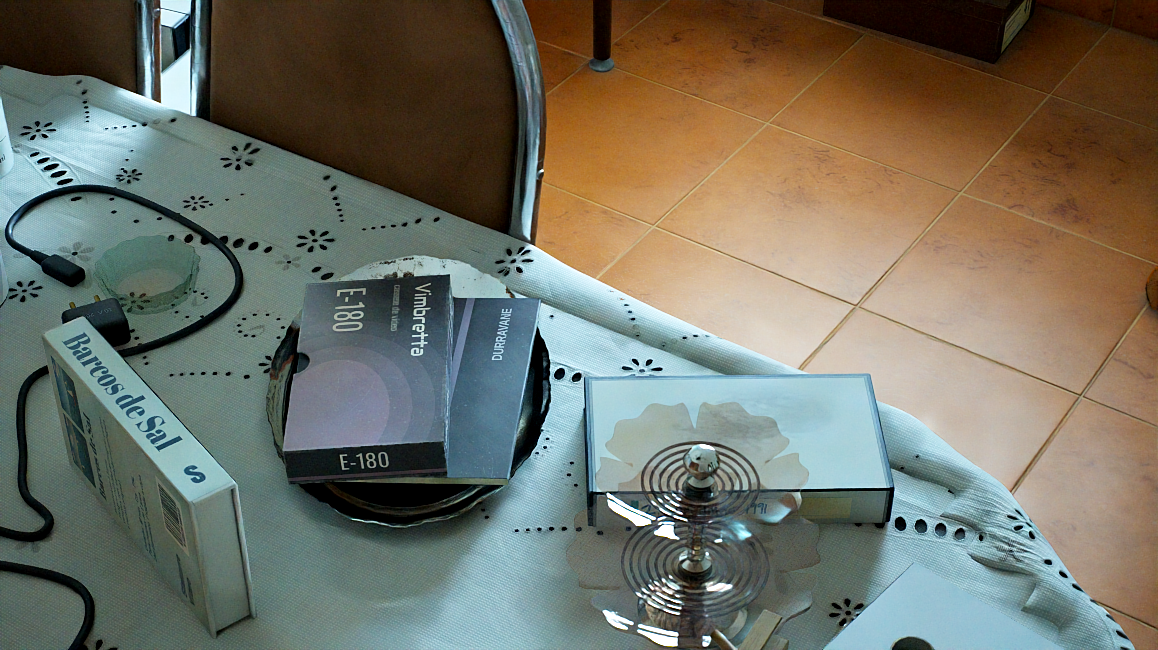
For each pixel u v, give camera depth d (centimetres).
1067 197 288.9
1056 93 311.3
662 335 144.3
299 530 128.7
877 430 131.8
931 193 289.5
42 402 138.5
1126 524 235.5
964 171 294.0
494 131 150.5
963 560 126.9
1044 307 268.4
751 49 321.3
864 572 126.0
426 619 122.7
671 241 279.9
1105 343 262.4
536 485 132.1
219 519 116.2
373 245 153.3
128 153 163.2
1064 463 243.9
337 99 158.4
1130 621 223.2
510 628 122.1
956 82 313.7
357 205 157.5
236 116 166.5
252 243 153.8
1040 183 291.7
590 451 130.1
